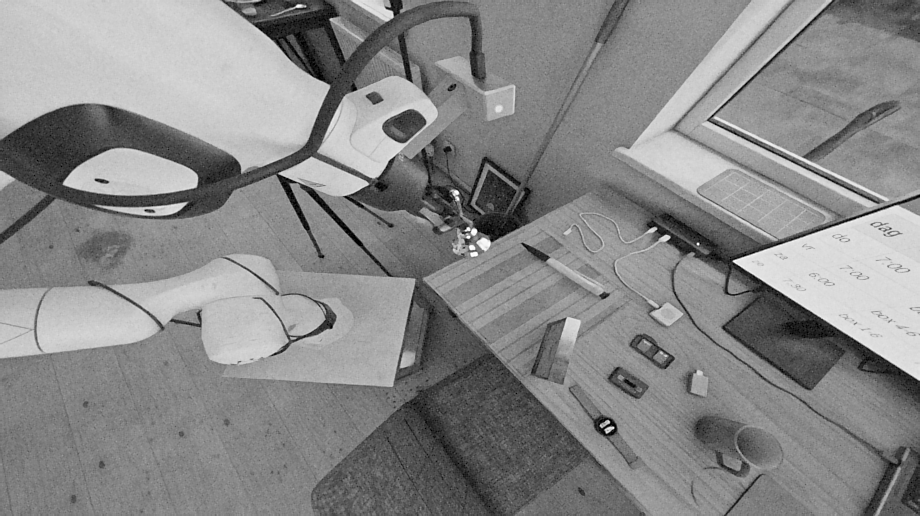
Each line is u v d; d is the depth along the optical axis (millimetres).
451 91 215
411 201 266
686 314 702
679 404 602
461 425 794
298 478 1075
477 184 1548
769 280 597
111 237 1558
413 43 1187
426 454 669
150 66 122
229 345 424
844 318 540
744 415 596
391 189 244
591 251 778
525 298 707
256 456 1104
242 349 428
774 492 531
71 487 1041
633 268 761
